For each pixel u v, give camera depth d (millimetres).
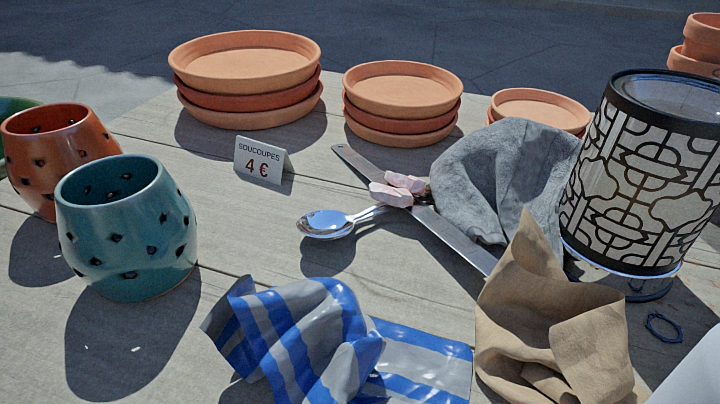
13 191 490
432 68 674
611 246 360
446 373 319
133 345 333
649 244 344
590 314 292
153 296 364
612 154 333
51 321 349
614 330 288
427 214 448
